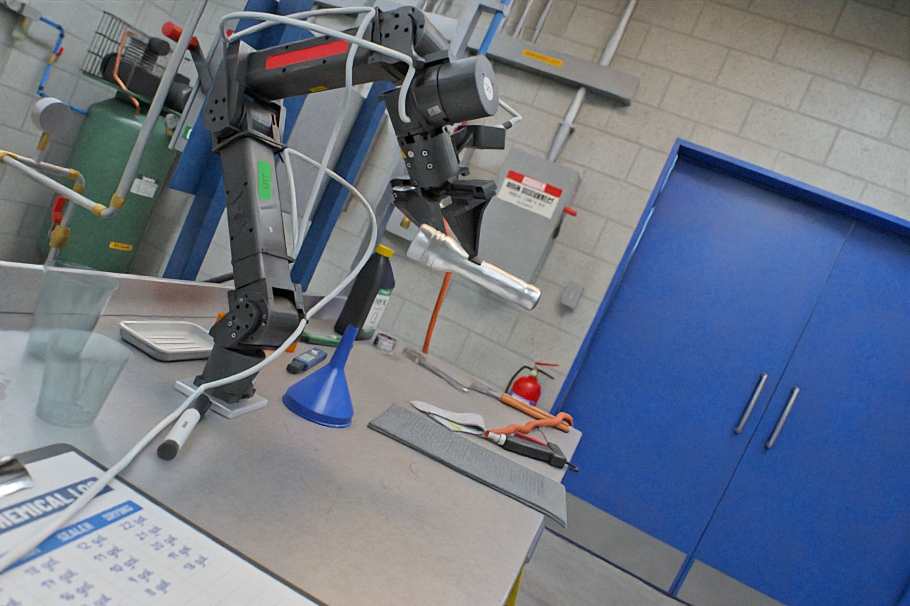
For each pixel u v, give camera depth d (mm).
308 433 699
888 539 2592
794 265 2783
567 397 3049
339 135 1318
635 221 2859
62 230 1195
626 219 2872
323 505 551
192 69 3688
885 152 2564
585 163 2946
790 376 2757
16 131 3060
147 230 3705
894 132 2558
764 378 2735
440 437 876
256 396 712
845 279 2715
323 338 1122
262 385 786
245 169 684
